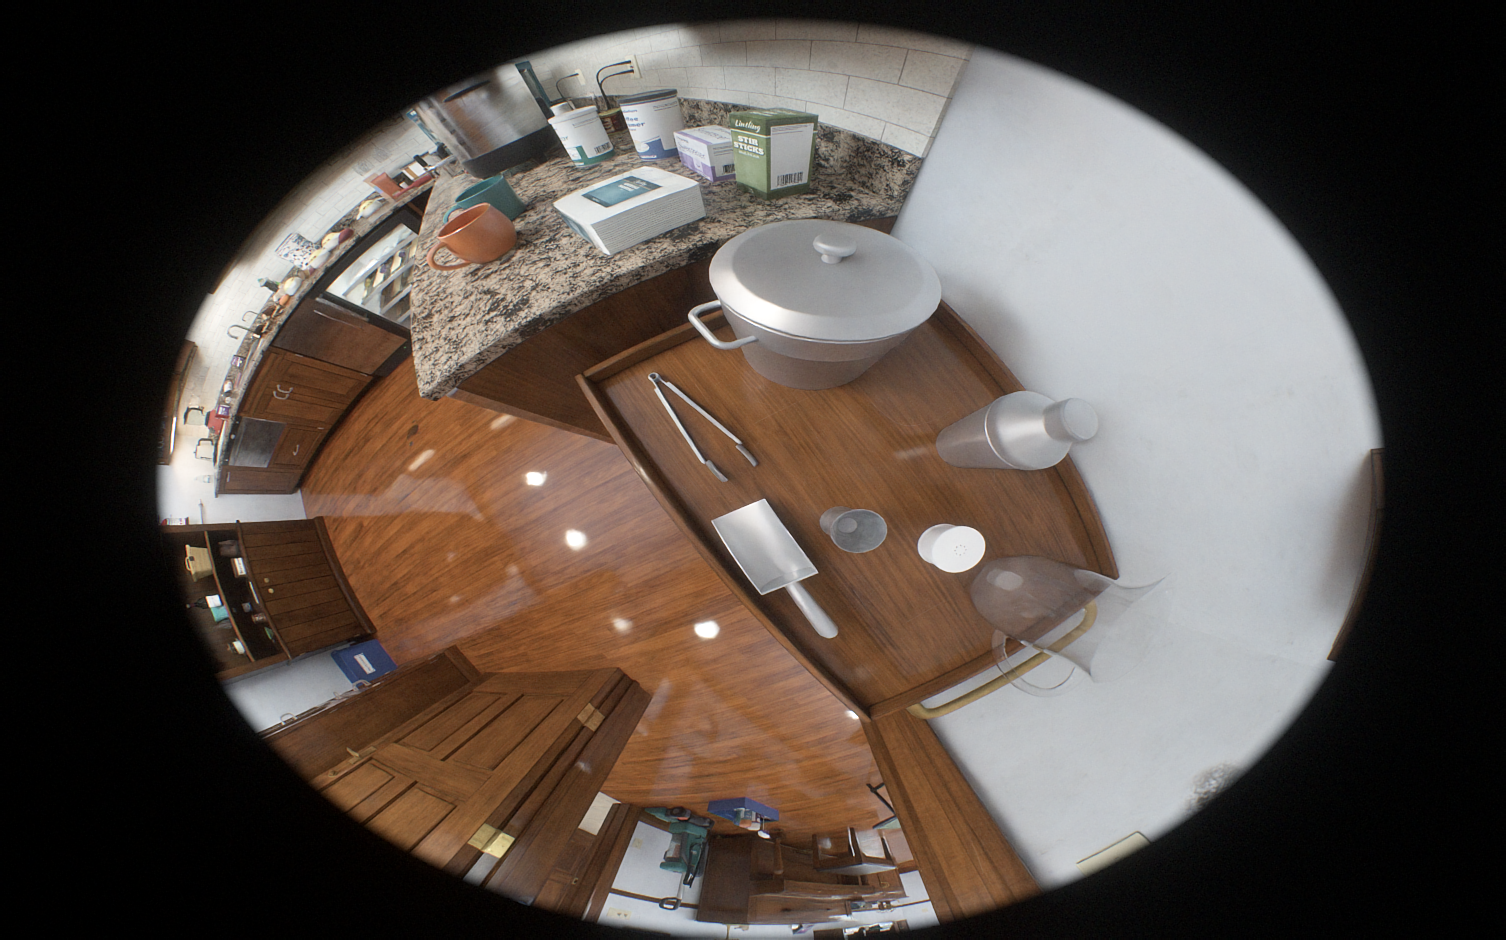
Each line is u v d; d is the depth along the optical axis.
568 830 0.260
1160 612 0.297
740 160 0.213
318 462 1.177
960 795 0.189
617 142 0.288
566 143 0.203
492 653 1.144
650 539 1.167
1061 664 0.365
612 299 0.308
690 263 0.302
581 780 0.492
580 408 0.539
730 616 1.157
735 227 0.273
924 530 0.382
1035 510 0.383
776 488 0.383
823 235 0.181
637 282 0.298
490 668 1.140
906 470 0.384
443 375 0.268
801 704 1.141
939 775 0.246
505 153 0.196
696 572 1.163
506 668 1.141
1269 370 0.070
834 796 1.108
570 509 1.170
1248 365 0.089
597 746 0.669
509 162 0.230
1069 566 0.380
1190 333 0.130
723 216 0.274
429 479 1.173
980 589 0.379
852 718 1.137
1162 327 0.155
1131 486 0.304
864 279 0.208
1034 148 0.084
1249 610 0.124
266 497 0.797
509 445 1.178
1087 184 0.089
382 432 1.182
